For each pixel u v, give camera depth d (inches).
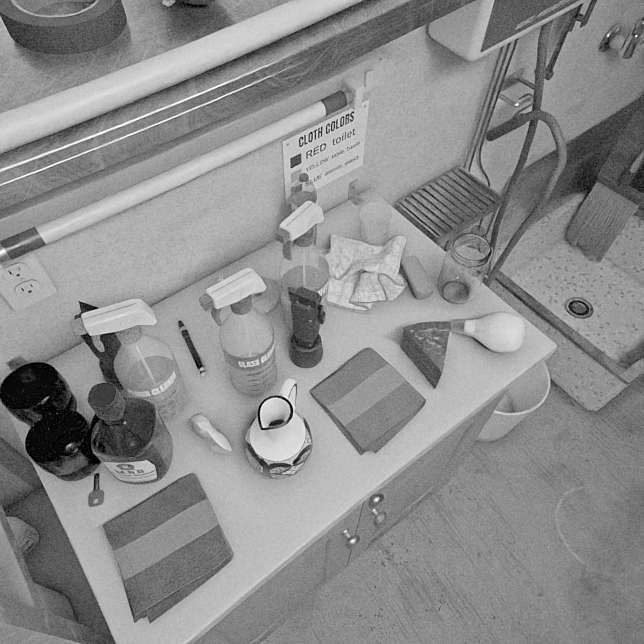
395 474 35.11
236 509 33.21
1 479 45.41
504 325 37.21
